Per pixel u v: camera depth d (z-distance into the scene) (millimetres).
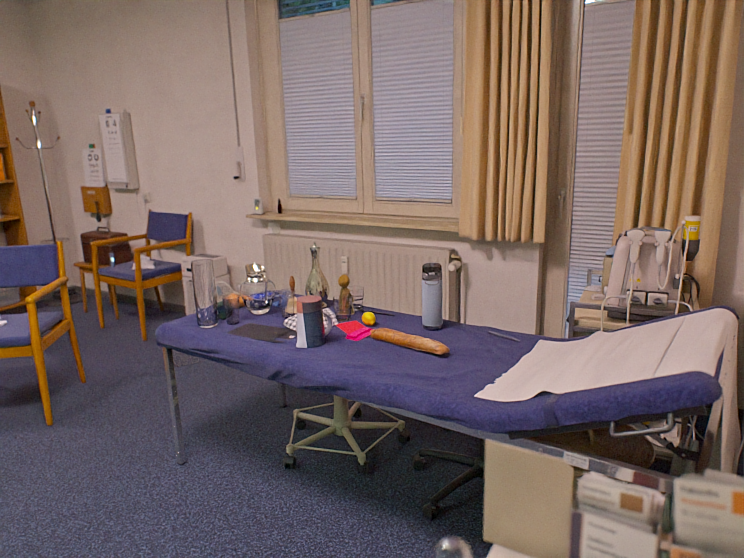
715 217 2497
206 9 3898
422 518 2121
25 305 4867
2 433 2837
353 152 3657
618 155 2855
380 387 1749
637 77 2569
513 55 2761
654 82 2485
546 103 2753
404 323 2307
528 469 971
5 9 4756
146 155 4555
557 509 960
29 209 5091
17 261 3153
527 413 1473
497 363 1878
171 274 4249
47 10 4787
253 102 3891
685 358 1392
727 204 2585
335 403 2577
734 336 1583
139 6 4221
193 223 4450
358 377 1803
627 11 2696
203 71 4039
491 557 1008
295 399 3116
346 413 2589
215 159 4173
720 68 2351
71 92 4870
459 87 3187
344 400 2571
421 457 2417
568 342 2007
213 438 2733
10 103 4865
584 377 1531
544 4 2648
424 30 3235
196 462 2533
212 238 4378
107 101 4653
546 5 2647
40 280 3170
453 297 3348
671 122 2551
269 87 3895
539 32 2745
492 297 3284
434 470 2422
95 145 4864
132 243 4905
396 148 3493
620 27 2727
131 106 4515
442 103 3273
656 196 2601
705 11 2386
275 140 3971
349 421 2607
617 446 1786
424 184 3450
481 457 2229
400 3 3261
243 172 4048
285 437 2723
